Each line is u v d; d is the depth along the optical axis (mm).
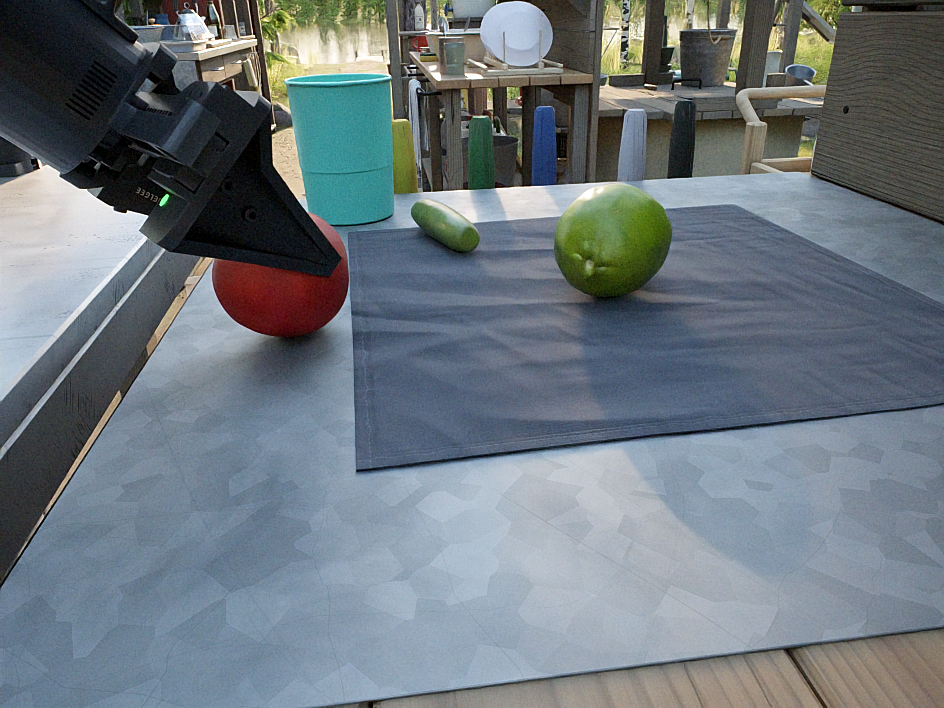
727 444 246
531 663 166
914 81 494
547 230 484
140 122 233
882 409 263
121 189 316
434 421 262
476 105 4193
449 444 248
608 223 332
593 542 203
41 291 334
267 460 244
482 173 604
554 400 274
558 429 255
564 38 2587
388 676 164
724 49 3203
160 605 185
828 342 314
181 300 2784
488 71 2355
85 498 228
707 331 328
